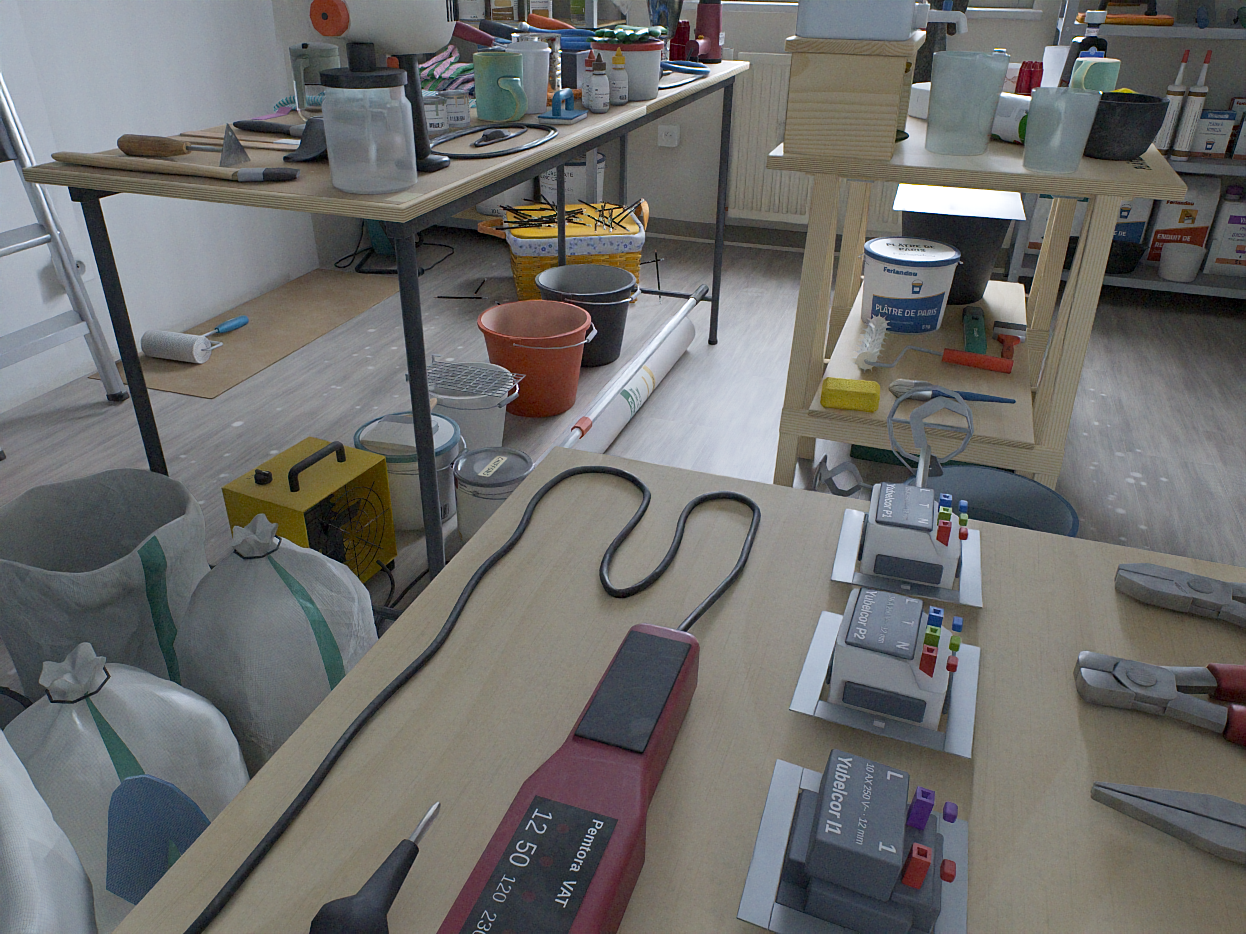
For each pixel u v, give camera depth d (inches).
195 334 115.27
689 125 147.02
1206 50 120.82
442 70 73.87
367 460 67.39
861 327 87.82
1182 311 126.86
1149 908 12.45
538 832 12.11
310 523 70.46
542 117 63.38
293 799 13.90
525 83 66.18
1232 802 13.49
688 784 14.22
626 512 21.10
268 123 58.94
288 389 101.57
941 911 12.14
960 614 17.96
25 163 86.18
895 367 79.39
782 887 12.21
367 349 111.93
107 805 34.71
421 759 14.61
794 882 12.24
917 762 14.65
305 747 14.80
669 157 150.34
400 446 73.23
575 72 78.78
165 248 112.12
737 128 140.51
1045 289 88.86
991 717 15.54
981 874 12.88
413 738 15.00
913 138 64.86
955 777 14.39
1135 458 89.52
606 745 13.46
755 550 19.81
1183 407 99.78
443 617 17.72
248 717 43.12
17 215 93.70
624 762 13.19
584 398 100.28
